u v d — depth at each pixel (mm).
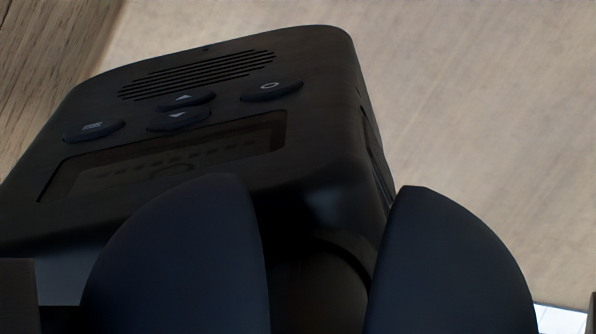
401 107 309
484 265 115
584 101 308
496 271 116
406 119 311
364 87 217
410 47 300
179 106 193
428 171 319
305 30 227
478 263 115
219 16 296
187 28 298
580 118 310
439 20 296
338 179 148
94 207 156
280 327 124
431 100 308
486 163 318
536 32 298
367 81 305
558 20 296
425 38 299
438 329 108
